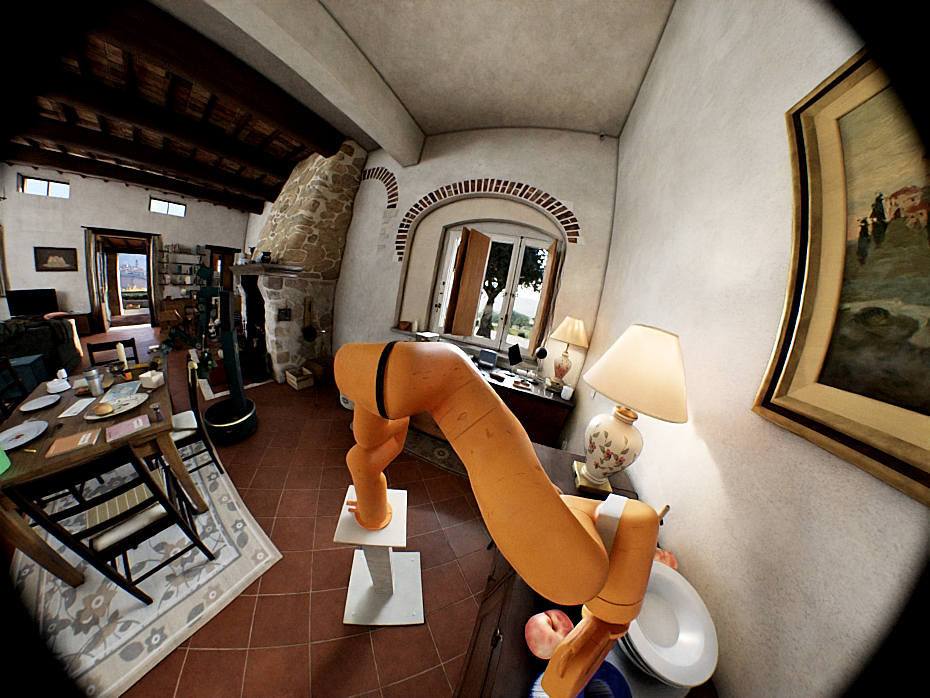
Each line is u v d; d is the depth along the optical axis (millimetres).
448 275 2508
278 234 2168
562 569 106
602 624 109
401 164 2127
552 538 117
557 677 71
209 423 1025
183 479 520
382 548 524
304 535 839
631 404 433
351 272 2796
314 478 1277
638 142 905
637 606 96
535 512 131
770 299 219
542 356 1824
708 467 328
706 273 457
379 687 279
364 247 2636
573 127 1400
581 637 92
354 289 2825
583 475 647
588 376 611
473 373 242
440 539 1107
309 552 758
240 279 2348
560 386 1767
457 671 390
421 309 2626
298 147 1943
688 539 285
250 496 885
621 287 1301
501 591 399
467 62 906
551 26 490
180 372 1606
